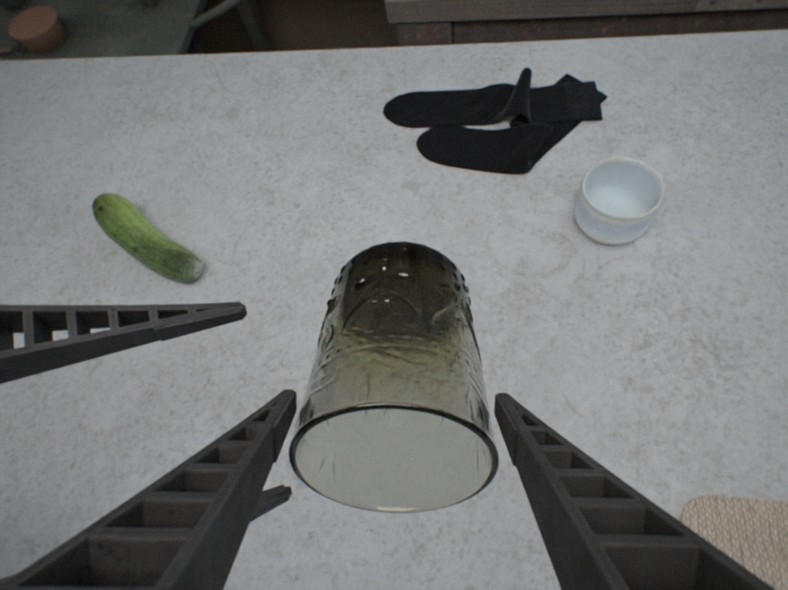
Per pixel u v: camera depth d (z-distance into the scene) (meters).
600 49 0.704
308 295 0.593
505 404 0.198
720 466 0.467
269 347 0.570
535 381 0.520
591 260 0.570
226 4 1.115
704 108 0.641
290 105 0.728
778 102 0.631
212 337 0.584
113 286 0.630
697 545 0.114
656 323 0.531
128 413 0.557
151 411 0.554
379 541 0.473
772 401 0.486
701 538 0.116
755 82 0.648
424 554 0.465
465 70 0.717
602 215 0.522
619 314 0.539
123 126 0.749
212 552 0.119
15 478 0.540
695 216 0.578
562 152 0.637
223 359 0.571
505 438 0.190
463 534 0.468
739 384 0.496
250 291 0.604
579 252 0.576
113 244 0.658
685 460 0.473
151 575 0.114
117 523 0.121
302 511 0.493
